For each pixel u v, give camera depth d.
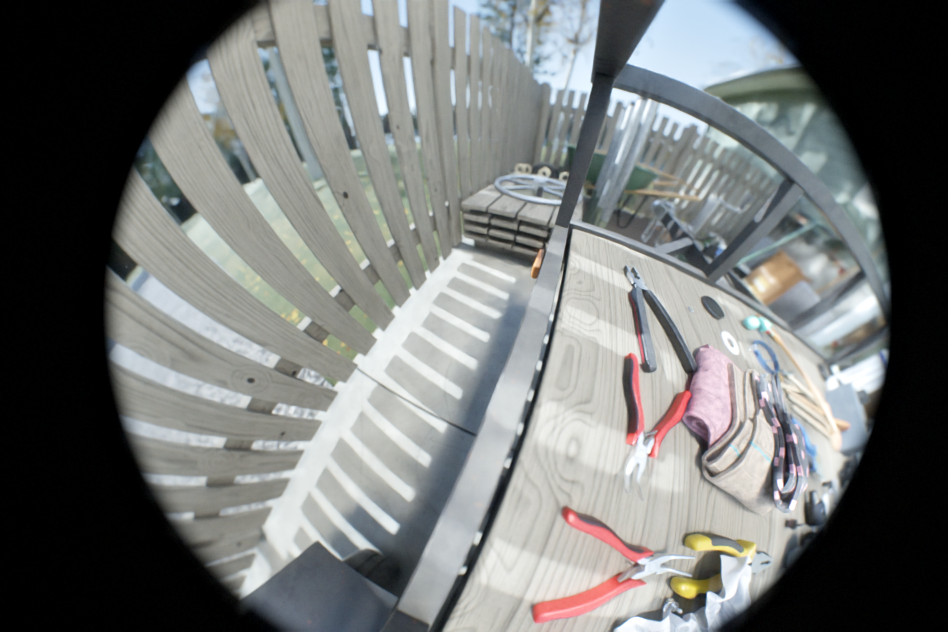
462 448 0.489
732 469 0.073
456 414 0.554
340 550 0.228
